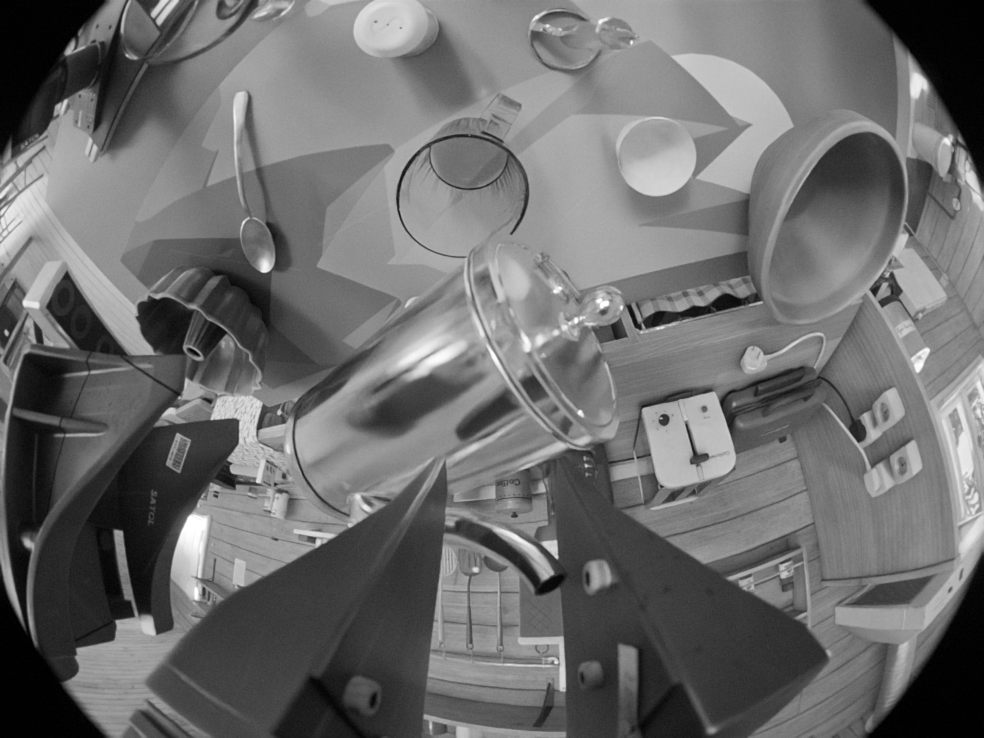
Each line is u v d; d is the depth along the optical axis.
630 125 0.204
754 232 0.217
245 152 0.234
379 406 0.102
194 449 0.099
